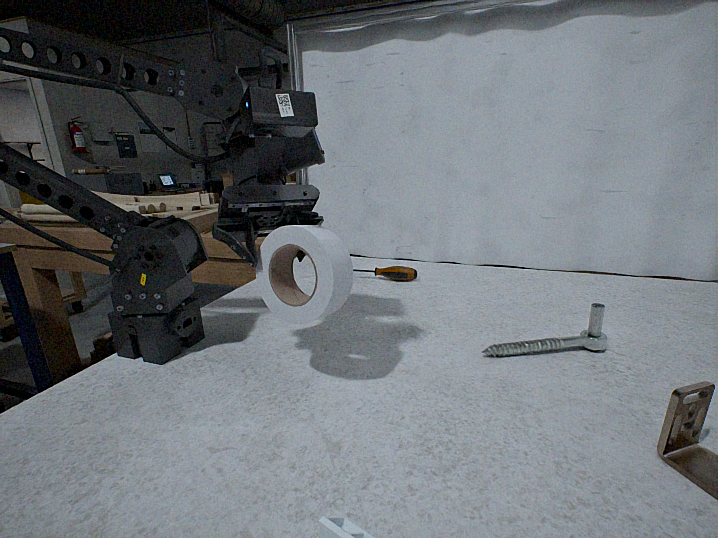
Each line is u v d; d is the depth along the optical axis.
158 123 5.327
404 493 0.303
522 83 0.790
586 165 0.787
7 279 1.294
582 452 0.340
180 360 0.511
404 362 0.494
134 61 0.422
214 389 0.445
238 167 0.447
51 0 5.955
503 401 0.412
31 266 1.694
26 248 1.666
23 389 1.495
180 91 0.421
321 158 0.460
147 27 6.486
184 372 0.482
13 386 1.517
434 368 0.479
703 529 0.269
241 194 0.396
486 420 0.383
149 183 5.259
